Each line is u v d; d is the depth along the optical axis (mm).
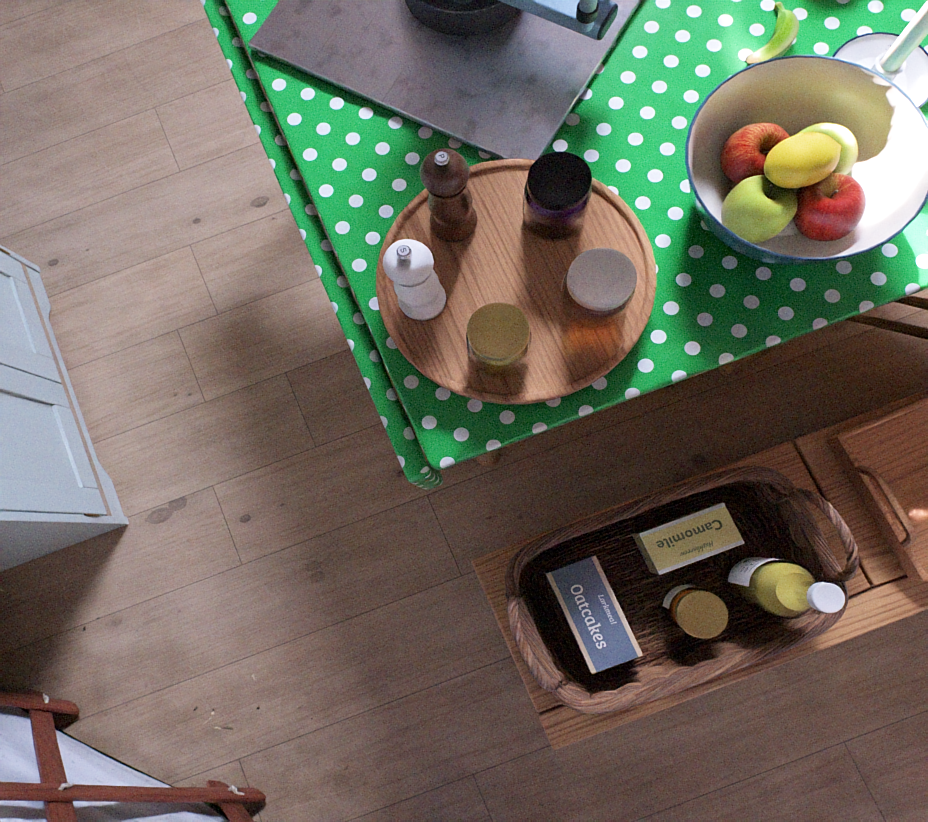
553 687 992
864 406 1618
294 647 1602
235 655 1607
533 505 1624
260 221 1782
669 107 962
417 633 1591
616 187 947
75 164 1839
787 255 804
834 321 904
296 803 1546
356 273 949
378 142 979
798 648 1118
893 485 1146
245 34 1019
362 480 1657
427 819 1526
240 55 1051
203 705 1593
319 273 988
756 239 871
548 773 1527
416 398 915
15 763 1394
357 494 1652
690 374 902
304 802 1546
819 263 853
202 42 1877
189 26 1888
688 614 1035
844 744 1502
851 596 1137
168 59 1875
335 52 990
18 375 1499
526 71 968
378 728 1563
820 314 903
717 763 1511
